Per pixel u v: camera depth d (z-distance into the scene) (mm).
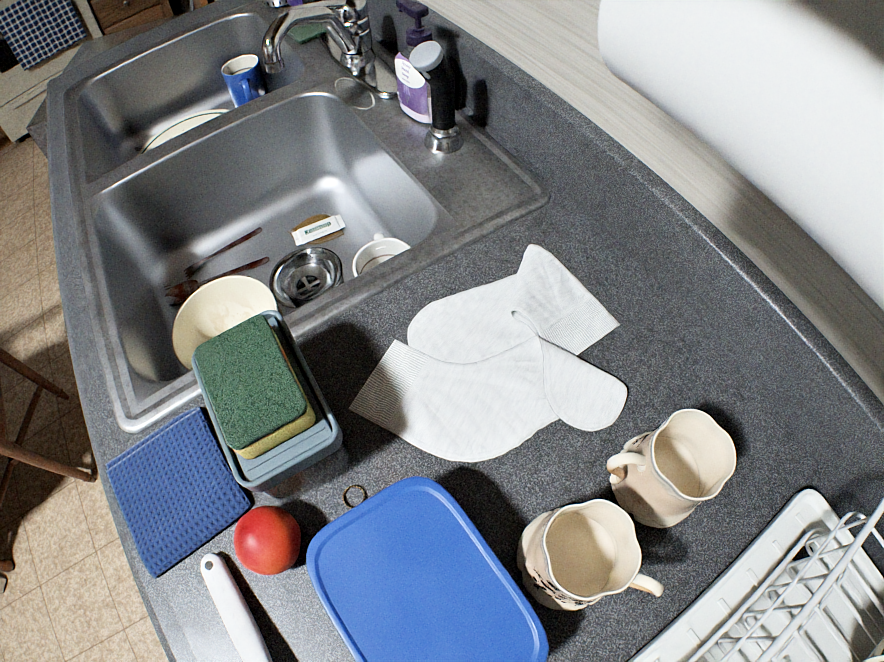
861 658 326
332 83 700
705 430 364
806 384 404
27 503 1226
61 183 613
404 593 326
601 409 453
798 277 384
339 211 806
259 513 363
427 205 596
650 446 347
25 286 1629
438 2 618
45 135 1389
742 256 423
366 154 690
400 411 452
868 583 361
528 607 320
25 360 1469
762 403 461
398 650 306
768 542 387
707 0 118
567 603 346
